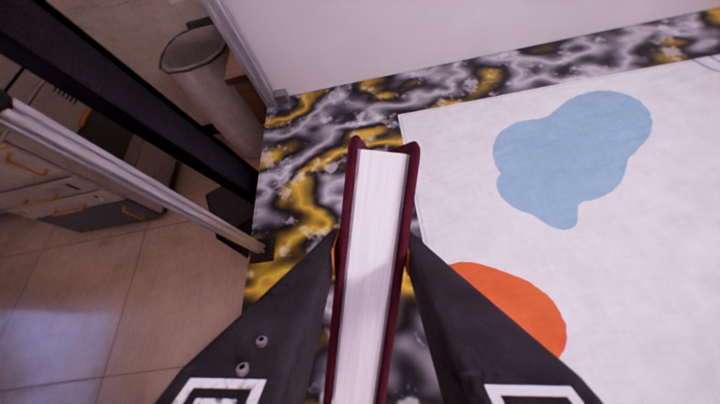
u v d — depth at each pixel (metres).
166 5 1.229
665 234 0.500
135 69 1.478
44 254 1.726
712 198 0.515
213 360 0.058
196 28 1.288
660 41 0.718
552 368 0.054
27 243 1.801
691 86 0.637
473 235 0.565
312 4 0.655
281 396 0.051
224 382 0.053
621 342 0.434
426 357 0.479
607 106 0.653
